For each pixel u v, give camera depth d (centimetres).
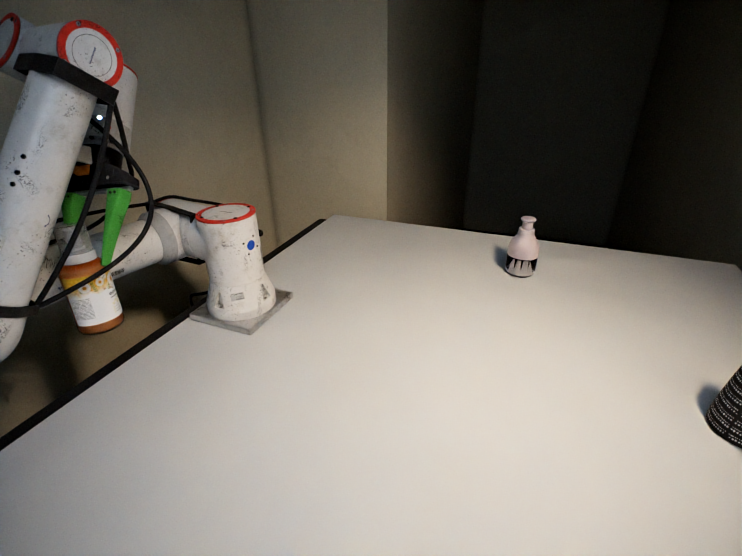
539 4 253.6
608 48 249.5
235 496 51.5
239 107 145.4
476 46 267.3
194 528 48.0
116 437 60.2
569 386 67.2
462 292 95.2
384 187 149.4
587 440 57.6
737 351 73.8
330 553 45.2
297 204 168.0
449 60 205.6
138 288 118.7
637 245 216.3
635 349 75.1
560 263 107.2
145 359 76.3
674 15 218.7
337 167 153.4
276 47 142.5
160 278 125.5
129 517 49.4
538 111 279.3
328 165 154.6
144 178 62.1
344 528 47.6
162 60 113.7
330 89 141.4
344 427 60.9
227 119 140.9
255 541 46.6
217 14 129.1
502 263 108.1
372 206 154.7
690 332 79.2
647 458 54.7
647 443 56.9
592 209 292.5
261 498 51.2
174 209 83.6
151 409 65.1
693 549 44.4
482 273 103.3
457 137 257.0
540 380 68.6
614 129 266.4
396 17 131.2
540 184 299.1
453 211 286.7
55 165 51.1
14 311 50.7
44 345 96.8
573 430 59.3
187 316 89.6
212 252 79.2
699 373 69.0
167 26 113.3
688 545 44.8
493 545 45.5
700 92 162.1
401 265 108.5
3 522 49.0
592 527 46.9
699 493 50.1
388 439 58.8
